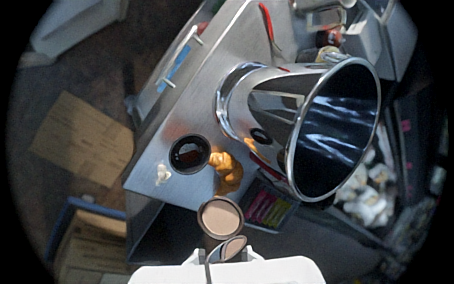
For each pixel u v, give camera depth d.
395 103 0.765
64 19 0.635
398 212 2.217
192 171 0.381
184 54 0.921
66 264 0.737
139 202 0.902
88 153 1.072
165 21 1.033
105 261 0.809
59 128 0.953
